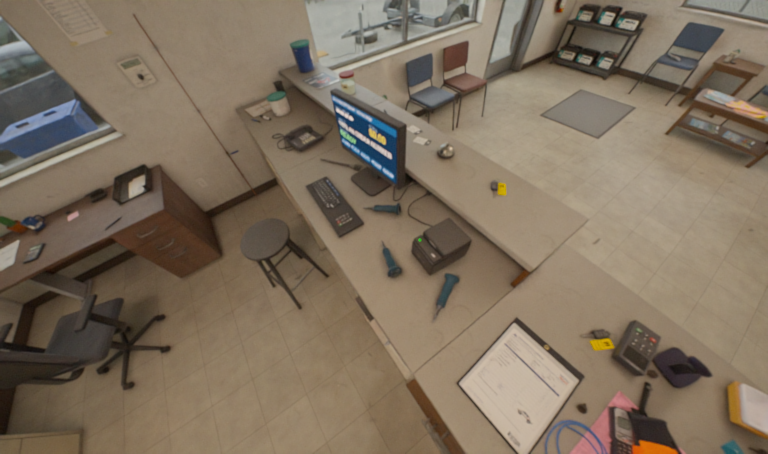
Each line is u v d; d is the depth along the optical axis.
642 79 3.366
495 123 3.067
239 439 1.405
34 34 1.211
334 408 1.453
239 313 1.891
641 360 0.650
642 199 2.114
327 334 1.723
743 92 2.617
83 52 1.360
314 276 2.017
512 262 0.918
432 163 1.073
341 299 1.870
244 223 2.476
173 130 1.889
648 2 2.923
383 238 1.052
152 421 1.502
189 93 1.792
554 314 0.788
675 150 2.449
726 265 1.666
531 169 2.495
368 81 2.564
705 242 1.795
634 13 2.972
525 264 0.750
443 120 3.232
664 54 2.889
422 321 0.826
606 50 3.546
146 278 2.194
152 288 2.121
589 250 1.878
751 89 2.551
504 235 0.810
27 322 2.008
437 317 0.828
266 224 1.509
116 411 1.555
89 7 1.262
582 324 0.759
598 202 2.148
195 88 1.792
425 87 3.059
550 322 0.775
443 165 1.057
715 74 2.746
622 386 0.649
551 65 3.959
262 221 1.527
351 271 0.972
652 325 0.730
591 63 3.602
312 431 1.395
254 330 1.796
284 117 1.831
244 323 1.837
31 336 1.957
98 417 1.542
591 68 3.582
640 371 0.637
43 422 1.549
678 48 2.910
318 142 1.566
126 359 1.660
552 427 0.619
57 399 1.632
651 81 3.294
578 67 3.696
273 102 1.755
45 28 1.220
